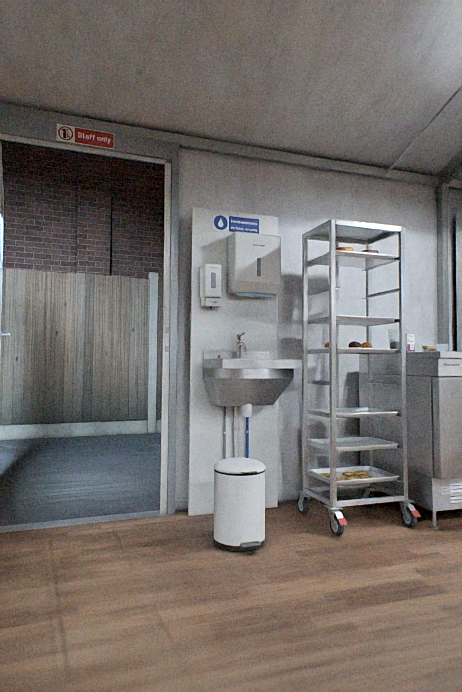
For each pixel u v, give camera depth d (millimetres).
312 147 3111
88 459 4282
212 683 1303
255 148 3026
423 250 3470
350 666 1381
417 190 3474
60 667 1372
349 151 3181
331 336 2479
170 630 1554
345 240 2879
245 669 1362
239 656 1420
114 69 2452
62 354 5599
